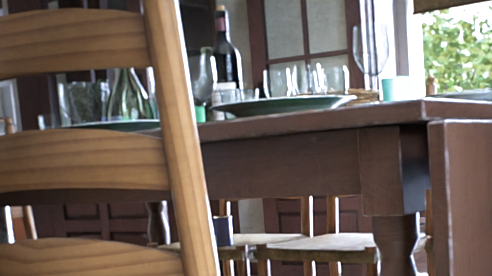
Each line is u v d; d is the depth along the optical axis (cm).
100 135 72.3
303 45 389.2
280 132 104.9
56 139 74.4
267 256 215.8
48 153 75.2
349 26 375.7
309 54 388.6
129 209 350.5
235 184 118.7
